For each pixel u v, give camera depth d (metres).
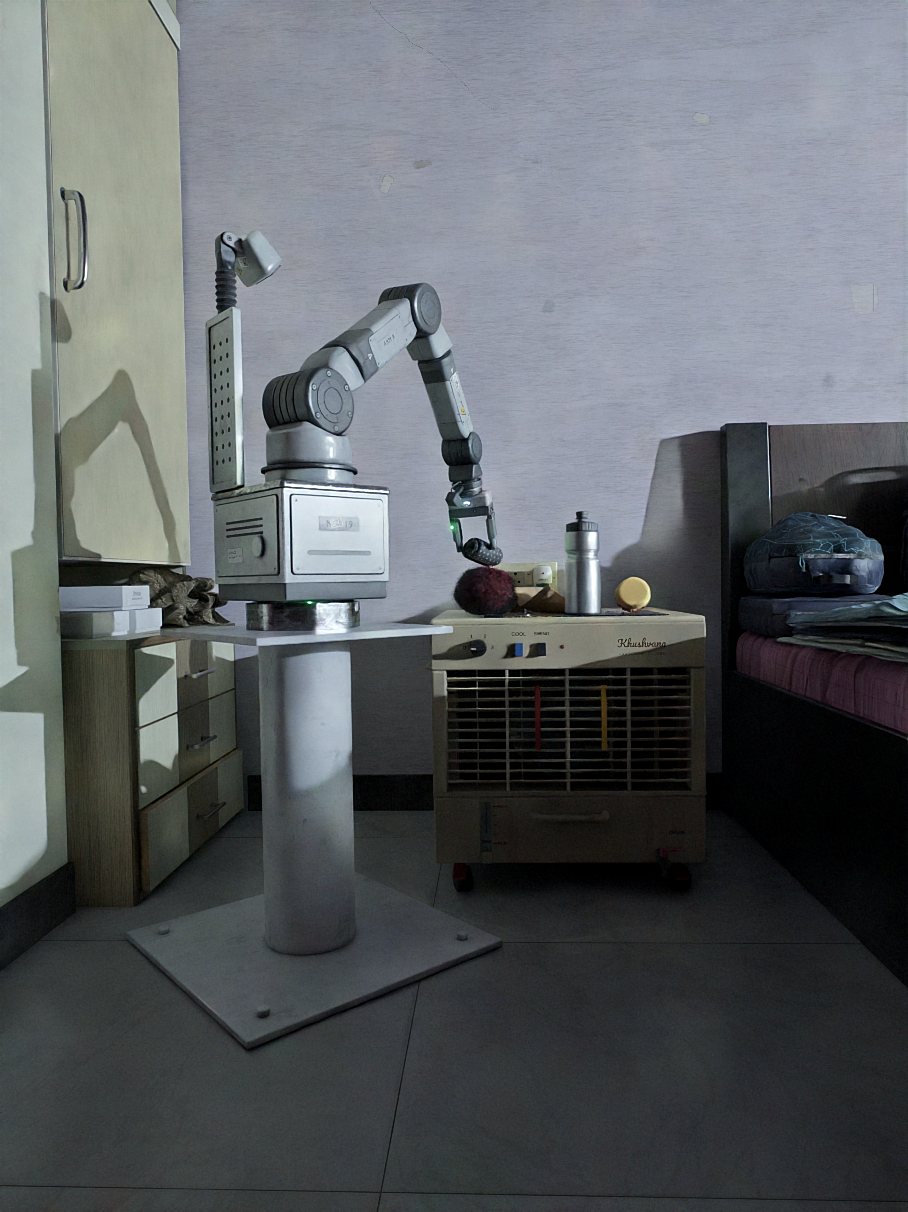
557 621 1.634
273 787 1.394
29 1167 0.910
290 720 1.377
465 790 1.662
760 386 2.236
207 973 1.330
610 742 1.679
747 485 2.162
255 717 2.328
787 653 1.807
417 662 2.303
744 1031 1.159
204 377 2.302
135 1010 1.243
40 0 1.566
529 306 2.256
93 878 1.647
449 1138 0.946
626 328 2.247
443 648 1.645
